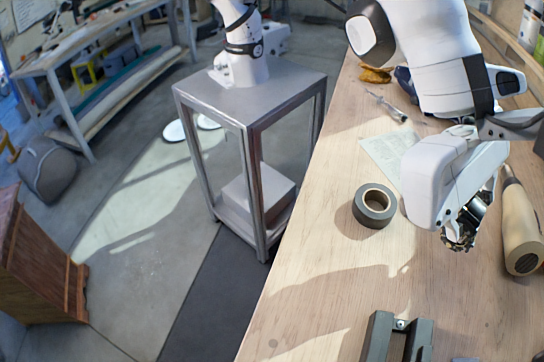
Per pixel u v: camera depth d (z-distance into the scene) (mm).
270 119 766
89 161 1809
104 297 1155
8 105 3143
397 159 473
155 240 1395
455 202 232
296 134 1938
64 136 1838
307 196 425
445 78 200
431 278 322
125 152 1890
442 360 244
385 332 257
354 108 582
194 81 884
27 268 729
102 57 3431
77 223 1460
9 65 2020
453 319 277
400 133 523
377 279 330
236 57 774
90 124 1829
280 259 357
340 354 270
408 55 233
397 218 391
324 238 375
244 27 702
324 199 420
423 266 335
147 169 1758
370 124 543
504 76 175
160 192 1620
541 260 239
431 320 257
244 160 808
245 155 797
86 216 1498
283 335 290
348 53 795
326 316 303
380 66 298
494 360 220
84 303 1117
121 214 1511
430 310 292
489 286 297
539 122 136
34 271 774
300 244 371
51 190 1482
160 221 1478
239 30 707
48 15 2385
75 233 1409
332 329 291
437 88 212
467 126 248
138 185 1664
